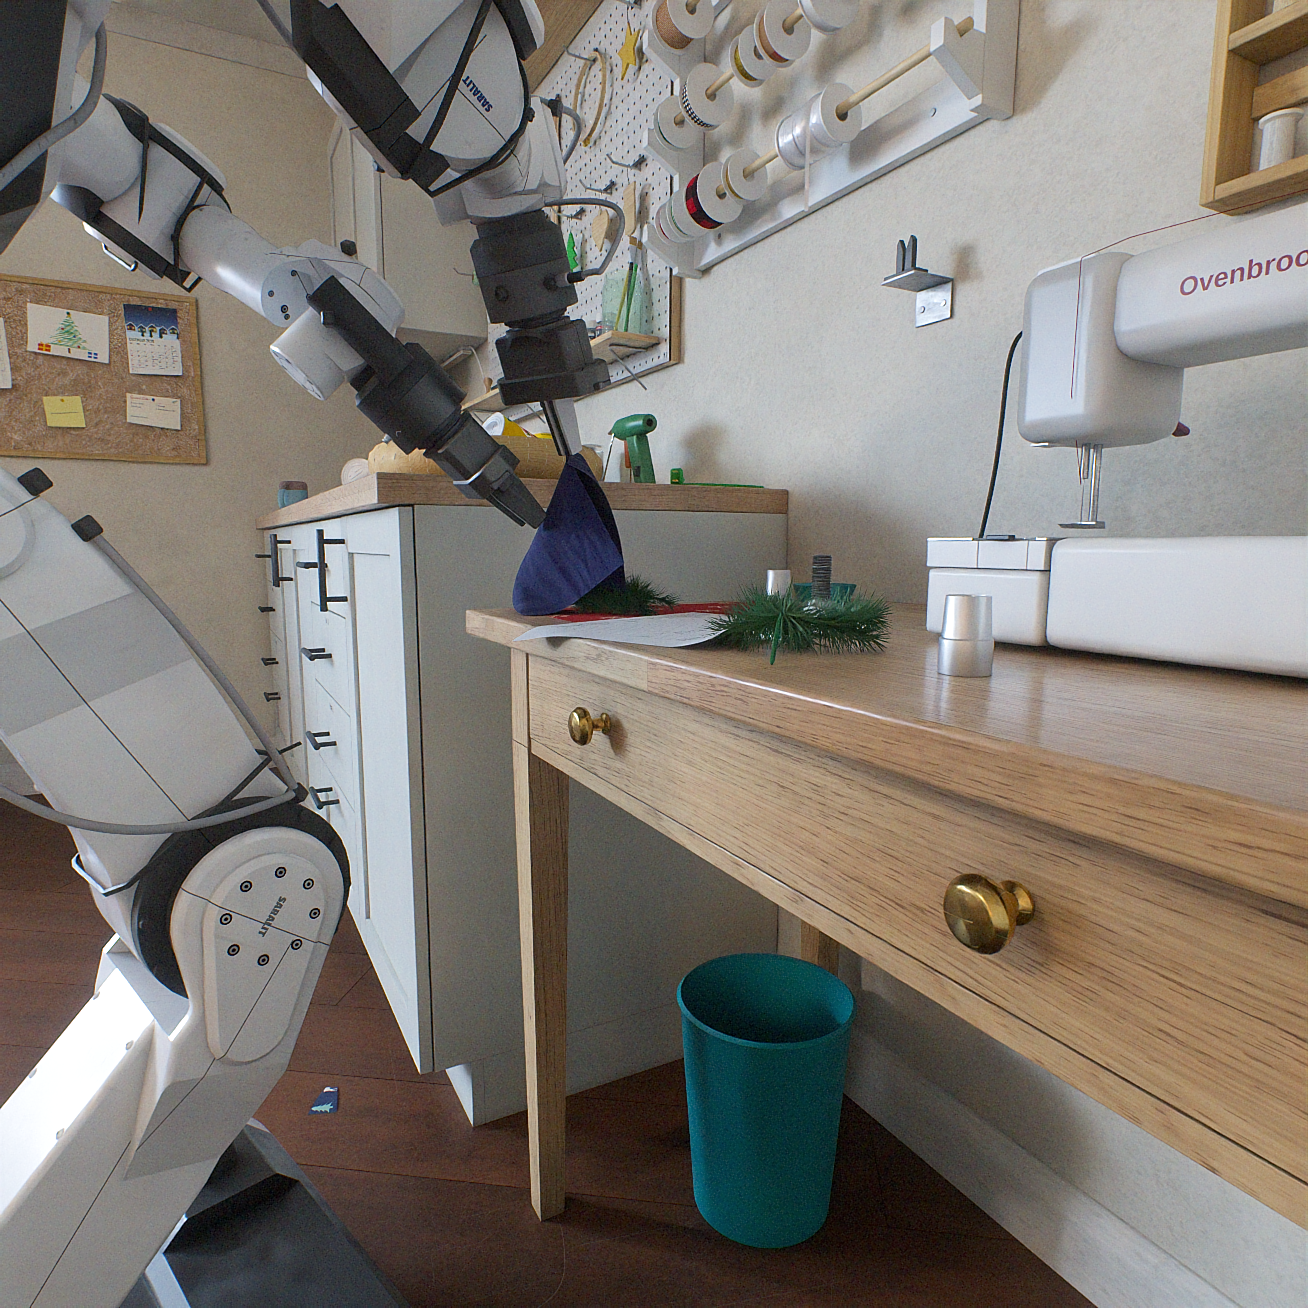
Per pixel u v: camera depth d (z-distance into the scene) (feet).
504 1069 3.923
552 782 3.097
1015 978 1.233
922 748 1.181
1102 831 0.950
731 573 4.173
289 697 8.417
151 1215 1.872
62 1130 1.750
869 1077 3.965
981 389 3.214
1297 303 1.560
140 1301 2.366
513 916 3.845
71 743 1.672
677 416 5.202
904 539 3.611
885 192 3.578
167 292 9.039
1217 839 0.841
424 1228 3.311
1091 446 2.117
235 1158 2.700
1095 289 1.877
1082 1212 3.020
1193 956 1.005
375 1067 4.327
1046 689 1.442
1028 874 1.202
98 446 8.890
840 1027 3.138
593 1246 3.229
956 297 3.289
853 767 1.514
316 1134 3.835
